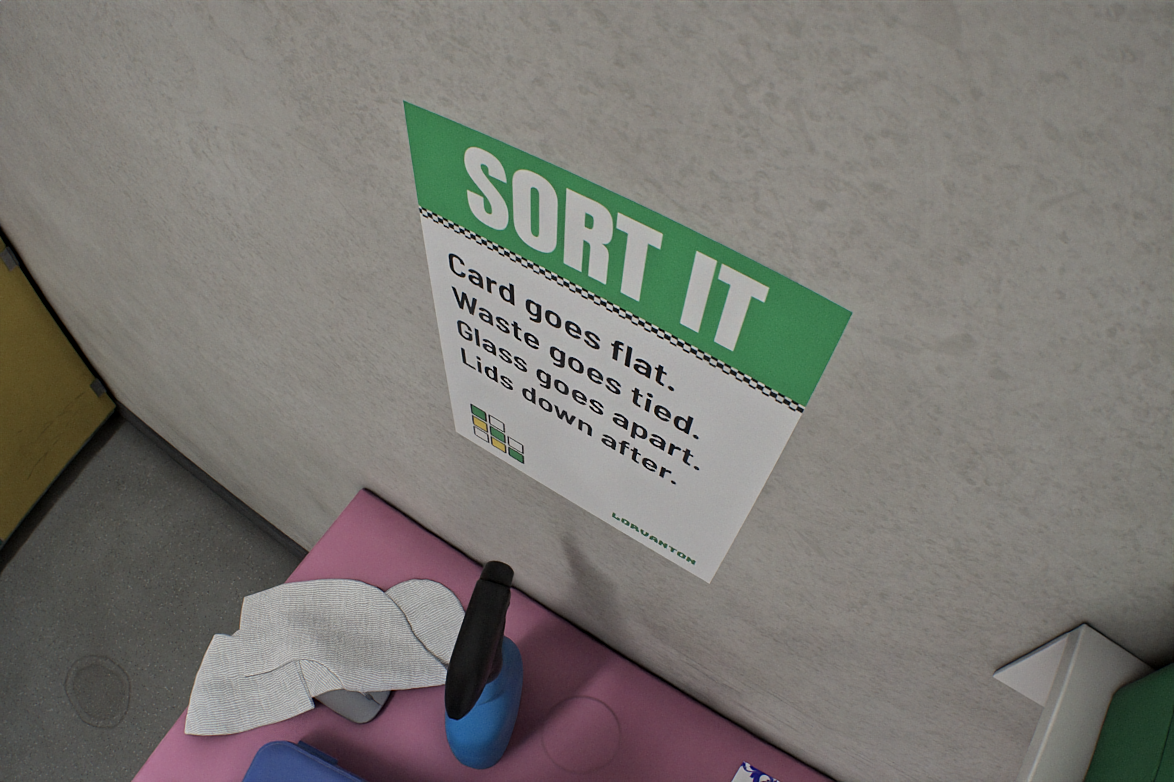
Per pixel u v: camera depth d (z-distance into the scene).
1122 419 0.241
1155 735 0.249
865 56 0.210
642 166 0.298
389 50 0.325
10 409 1.354
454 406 0.569
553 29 0.270
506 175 0.347
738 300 0.323
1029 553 0.326
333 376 0.672
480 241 0.397
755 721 0.731
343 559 0.832
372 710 0.746
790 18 0.215
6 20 0.525
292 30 0.349
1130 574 0.290
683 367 0.380
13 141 0.755
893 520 0.372
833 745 0.663
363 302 0.529
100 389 1.573
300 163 0.439
